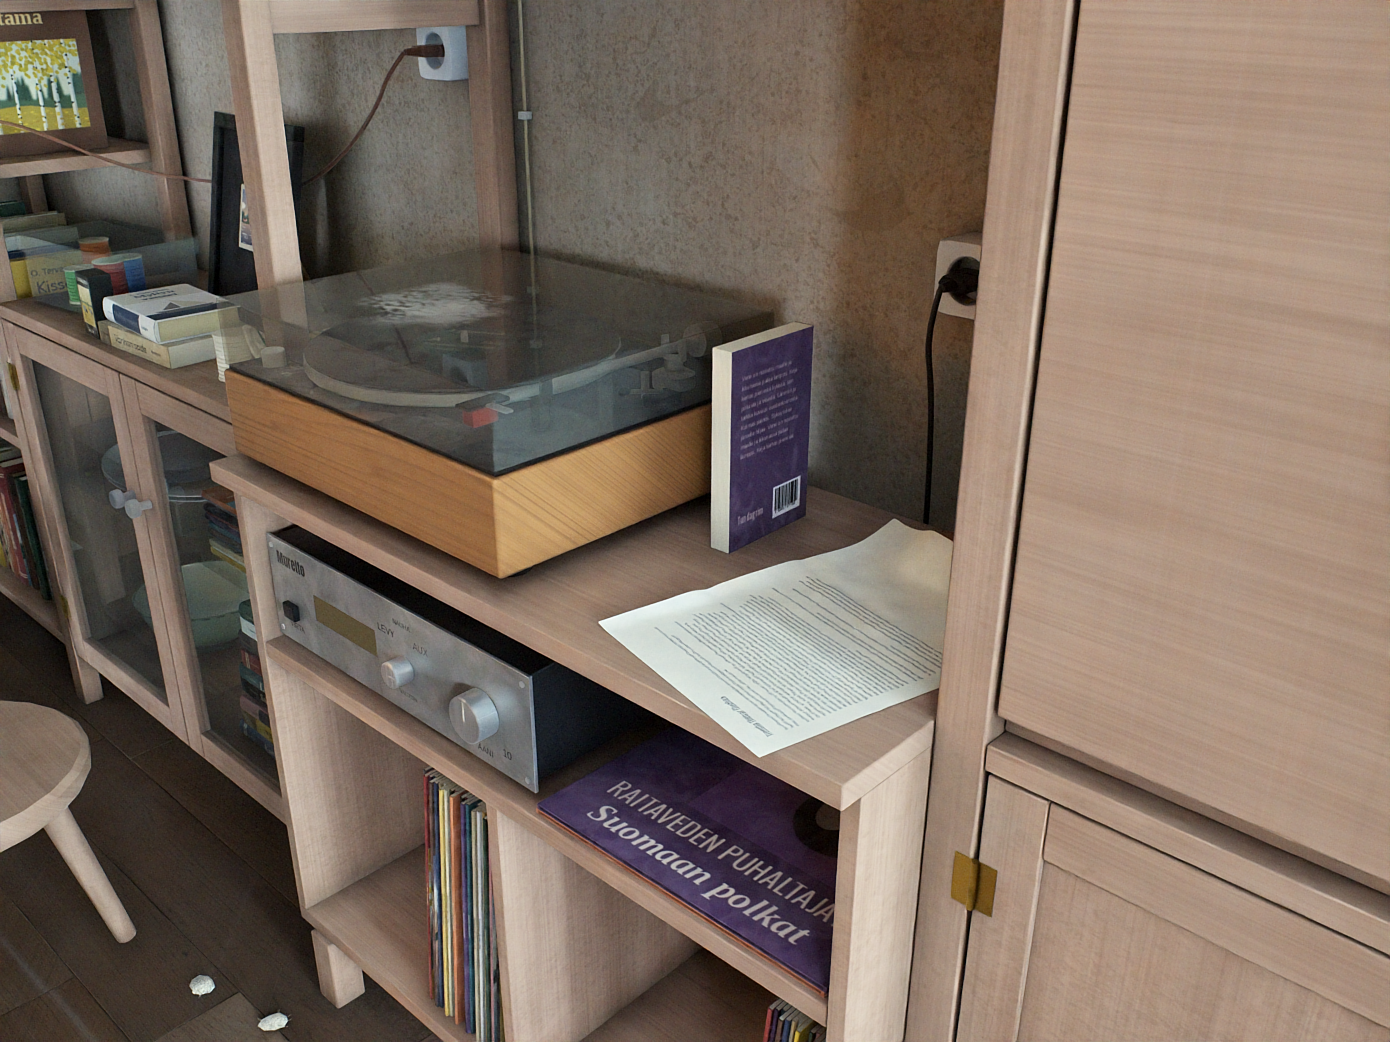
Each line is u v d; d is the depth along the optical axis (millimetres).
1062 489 729
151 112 1963
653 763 1145
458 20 1357
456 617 1162
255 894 1720
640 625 966
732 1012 1373
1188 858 742
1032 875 829
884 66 1099
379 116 1627
